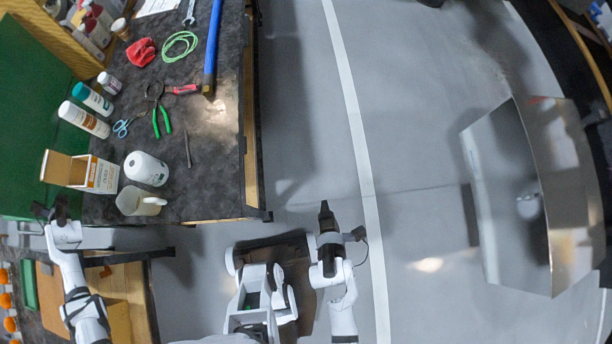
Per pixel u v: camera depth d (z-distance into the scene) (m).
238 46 0.867
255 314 0.703
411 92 1.809
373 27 1.998
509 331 1.279
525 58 1.935
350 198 1.613
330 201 1.612
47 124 0.698
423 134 1.715
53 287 0.579
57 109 0.754
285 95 1.824
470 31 2.009
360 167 1.664
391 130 1.728
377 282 1.466
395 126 1.736
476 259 1.462
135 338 1.083
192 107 0.803
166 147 0.768
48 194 0.718
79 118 0.628
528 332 1.247
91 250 1.230
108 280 1.176
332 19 2.030
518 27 2.076
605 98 0.570
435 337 1.336
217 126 0.780
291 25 2.020
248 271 0.913
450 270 1.457
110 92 0.818
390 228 1.553
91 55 0.818
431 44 1.945
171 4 0.969
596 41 0.710
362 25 2.005
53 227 0.464
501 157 0.883
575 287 1.282
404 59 1.896
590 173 0.648
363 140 1.714
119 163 0.760
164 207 0.716
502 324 1.305
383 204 1.595
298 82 1.851
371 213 1.583
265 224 1.586
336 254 0.633
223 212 0.708
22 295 0.560
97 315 0.428
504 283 0.843
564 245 0.585
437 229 1.535
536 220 0.681
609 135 0.581
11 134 0.501
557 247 0.587
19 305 0.545
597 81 0.598
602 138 0.633
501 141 0.871
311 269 0.617
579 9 0.480
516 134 0.772
